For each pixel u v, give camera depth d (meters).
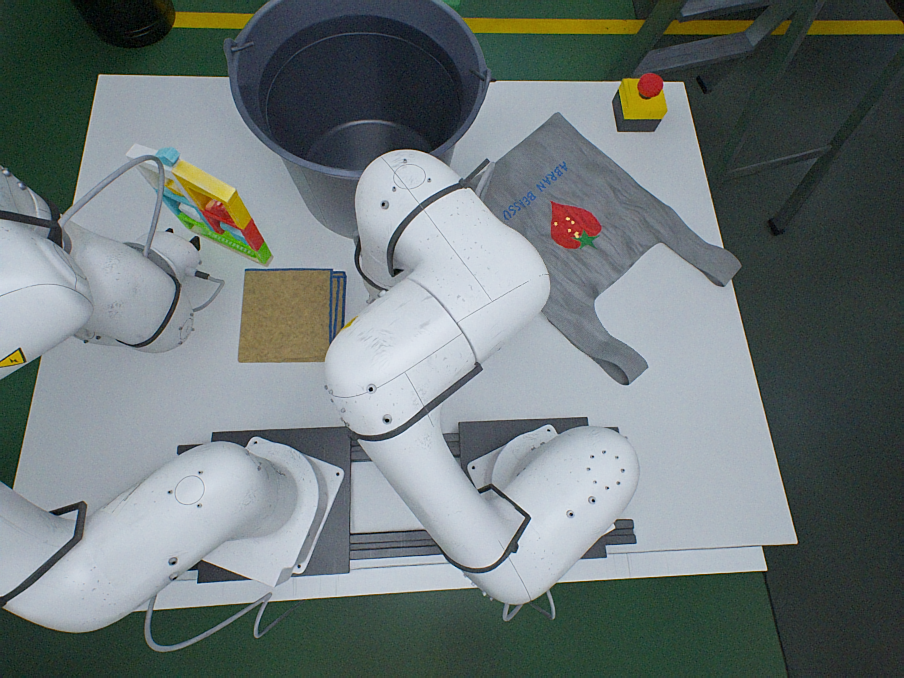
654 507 0.729
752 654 1.356
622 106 0.911
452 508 0.353
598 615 1.361
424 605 1.342
